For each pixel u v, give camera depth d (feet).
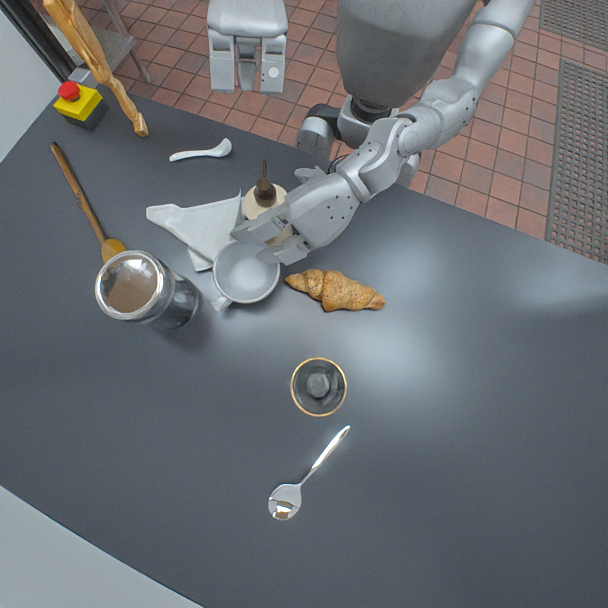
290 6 6.443
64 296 1.708
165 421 1.508
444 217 1.888
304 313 1.694
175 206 1.842
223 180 1.959
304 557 1.322
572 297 1.727
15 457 1.433
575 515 1.367
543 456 1.457
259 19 1.013
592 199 4.944
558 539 1.335
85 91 1.981
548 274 1.773
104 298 1.179
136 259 1.232
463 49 1.388
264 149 2.037
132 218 1.870
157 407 1.529
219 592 1.271
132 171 1.979
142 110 2.145
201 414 1.522
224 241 1.763
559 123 5.465
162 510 1.377
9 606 0.912
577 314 1.695
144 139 2.062
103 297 1.180
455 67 1.453
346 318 1.686
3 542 1.120
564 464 1.443
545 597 1.257
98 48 1.461
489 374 1.591
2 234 1.829
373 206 1.907
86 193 1.925
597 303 1.716
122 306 1.170
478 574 1.295
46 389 1.544
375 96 1.983
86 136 2.072
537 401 1.544
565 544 1.327
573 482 1.415
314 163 2.004
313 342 1.644
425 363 1.610
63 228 1.845
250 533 1.353
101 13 6.399
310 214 1.227
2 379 1.554
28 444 1.455
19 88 1.936
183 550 1.324
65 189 1.935
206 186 1.944
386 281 1.755
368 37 1.605
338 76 5.761
